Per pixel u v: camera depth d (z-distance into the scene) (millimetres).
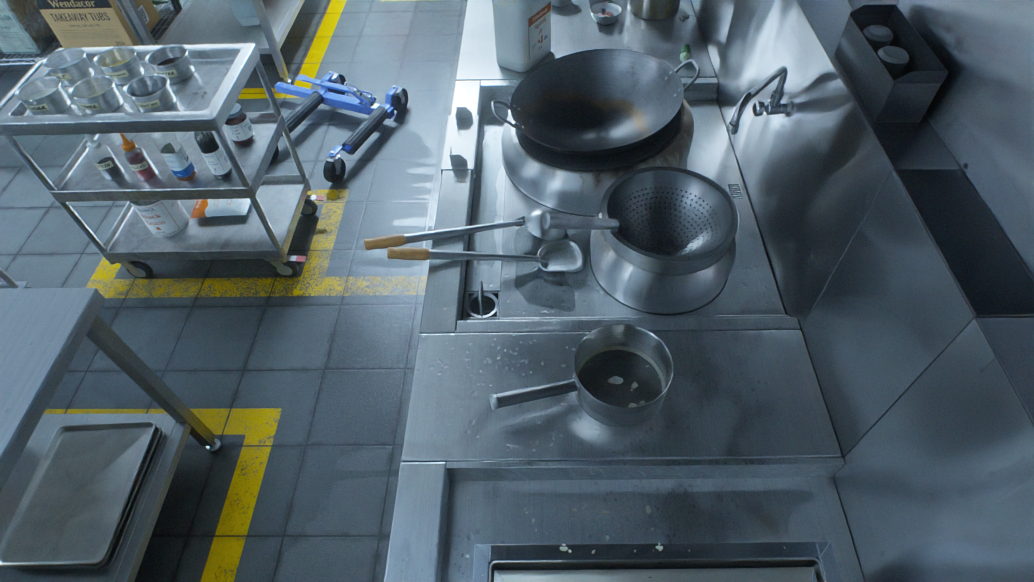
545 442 1174
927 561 891
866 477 1064
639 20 2178
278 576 1778
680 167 1635
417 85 3357
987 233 885
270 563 1801
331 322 2354
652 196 1501
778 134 1445
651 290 1356
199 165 2202
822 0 1330
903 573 953
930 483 884
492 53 2053
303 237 2642
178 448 1808
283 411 2117
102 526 1607
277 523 1875
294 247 2605
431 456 1159
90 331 1469
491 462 1150
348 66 3491
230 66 2096
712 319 1350
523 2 1812
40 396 1269
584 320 1353
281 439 2051
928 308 887
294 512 1896
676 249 1453
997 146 897
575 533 1129
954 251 863
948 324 843
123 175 2175
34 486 1681
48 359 1309
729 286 1466
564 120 1769
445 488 1136
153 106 1903
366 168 2923
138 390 2176
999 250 863
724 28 1858
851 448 1118
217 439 2036
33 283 2501
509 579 963
